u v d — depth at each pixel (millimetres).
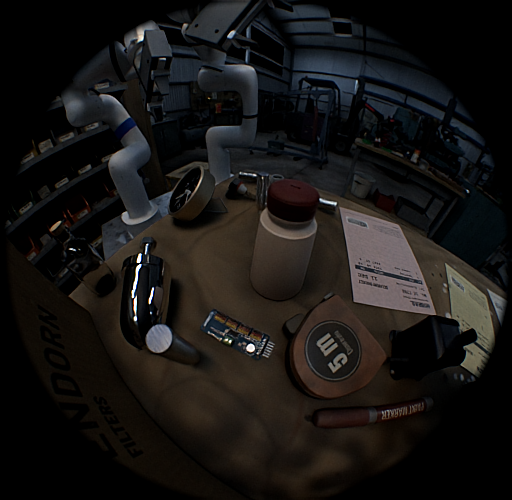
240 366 126
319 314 124
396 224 286
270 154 3458
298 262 134
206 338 141
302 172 2738
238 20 104
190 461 62
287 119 4317
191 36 125
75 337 82
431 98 3297
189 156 3349
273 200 108
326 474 57
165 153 3136
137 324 105
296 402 105
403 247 238
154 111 214
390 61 3423
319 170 2914
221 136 465
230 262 204
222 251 216
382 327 147
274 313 162
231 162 2954
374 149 1200
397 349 120
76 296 148
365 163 3992
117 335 129
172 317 151
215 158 520
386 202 1554
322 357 101
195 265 198
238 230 245
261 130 6200
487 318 124
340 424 79
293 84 6668
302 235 118
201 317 155
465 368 88
